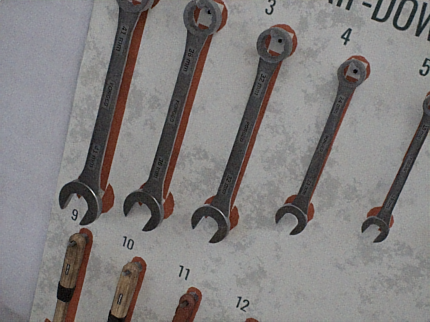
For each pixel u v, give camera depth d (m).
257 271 1.150
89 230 1.278
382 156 0.994
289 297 1.139
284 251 1.115
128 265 1.223
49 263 1.350
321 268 1.096
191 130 1.115
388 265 1.045
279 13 0.990
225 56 1.048
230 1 1.016
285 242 1.109
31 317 1.423
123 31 1.070
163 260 1.227
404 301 1.054
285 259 1.119
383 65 0.951
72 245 1.246
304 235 1.090
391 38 0.935
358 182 1.022
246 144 1.041
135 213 1.219
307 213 1.075
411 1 0.909
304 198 1.025
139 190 1.147
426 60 0.925
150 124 1.145
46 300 1.388
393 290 1.055
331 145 1.022
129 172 1.196
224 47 1.043
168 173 1.162
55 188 1.326
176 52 1.081
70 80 1.228
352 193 1.032
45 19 1.208
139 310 1.290
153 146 1.157
